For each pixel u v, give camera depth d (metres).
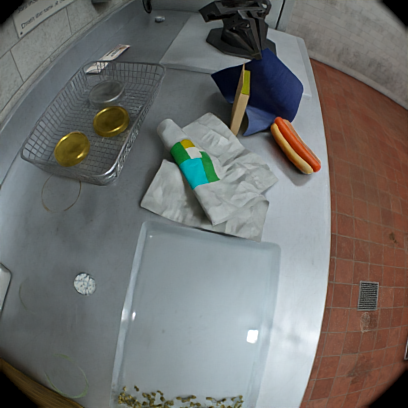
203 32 0.611
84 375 0.248
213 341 0.297
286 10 0.649
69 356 0.258
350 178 1.573
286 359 0.288
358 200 1.497
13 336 0.248
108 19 0.536
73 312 0.291
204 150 0.392
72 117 0.440
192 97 0.488
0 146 0.333
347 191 1.516
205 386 0.264
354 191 1.525
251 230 0.348
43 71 0.404
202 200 0.336
